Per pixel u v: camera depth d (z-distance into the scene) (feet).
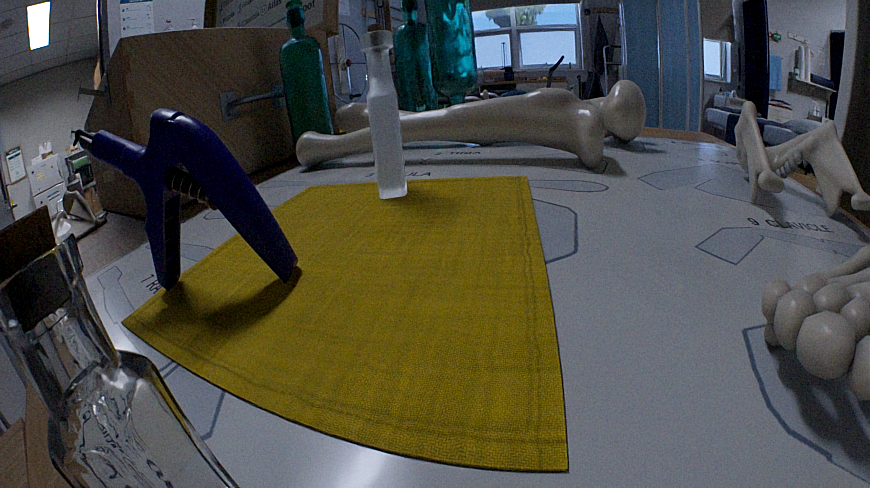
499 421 0.209
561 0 12.096
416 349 0.292
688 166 0.715
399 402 0.238
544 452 0.177
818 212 0.324
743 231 0.358
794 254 0.258
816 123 2.788
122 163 0.341
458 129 0.929
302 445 0.206
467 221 0.544
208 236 0.676
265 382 0.262
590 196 0.594
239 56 1.216
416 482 0.177
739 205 0.444
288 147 1.588
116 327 0.341
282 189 0.990
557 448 0.177
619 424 0.181
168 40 0.867
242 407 0.237
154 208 0.370
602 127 0.695
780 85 7.582
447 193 0.695
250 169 1.363
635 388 0.203
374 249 0.492
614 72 12.439
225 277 0.464
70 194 1.068
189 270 0.501
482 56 15.652
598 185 0.648
